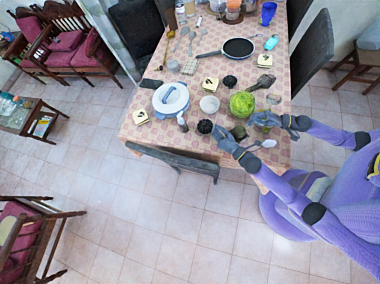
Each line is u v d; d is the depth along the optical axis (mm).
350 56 1327
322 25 695
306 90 1546
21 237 1012
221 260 1151
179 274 1160
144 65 1424
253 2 940
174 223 1311
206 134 750
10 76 2528
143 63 1438
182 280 1141
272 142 614
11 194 1705
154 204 1396
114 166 1600
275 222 1042
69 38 1753
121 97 1928
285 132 689
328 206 499
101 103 1956
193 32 1032
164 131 794
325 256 1037
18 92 2450
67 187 1606
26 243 998
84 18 1657
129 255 1268
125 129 839
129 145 598
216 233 1230
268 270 1073
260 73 827
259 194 1278
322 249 1056
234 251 1160
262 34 929
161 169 1505
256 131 714
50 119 1812
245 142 705
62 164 1726
